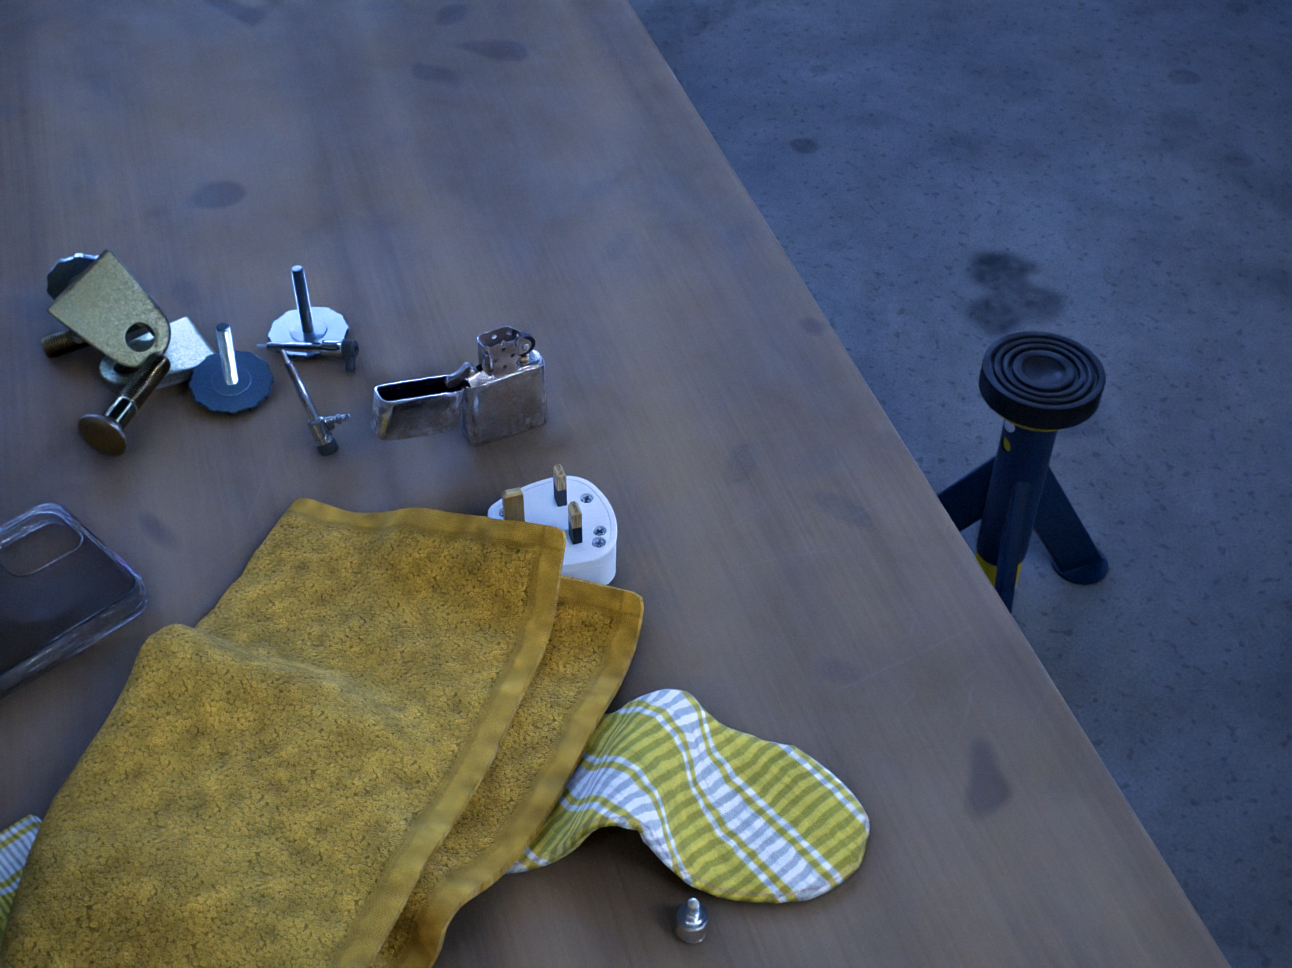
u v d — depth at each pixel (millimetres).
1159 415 1923
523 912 561
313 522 682
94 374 761
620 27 998
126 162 887
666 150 901
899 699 629
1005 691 632
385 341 780
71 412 741
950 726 620
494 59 969
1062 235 2179
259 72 956
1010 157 2313
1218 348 2013
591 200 866
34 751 607
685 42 2534
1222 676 1641
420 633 639
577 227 848
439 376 706
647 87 949
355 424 738
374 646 633
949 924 559
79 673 633
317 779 568
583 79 954
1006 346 1530
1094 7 2629
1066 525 1678
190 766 572
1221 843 1500
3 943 524
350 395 752
